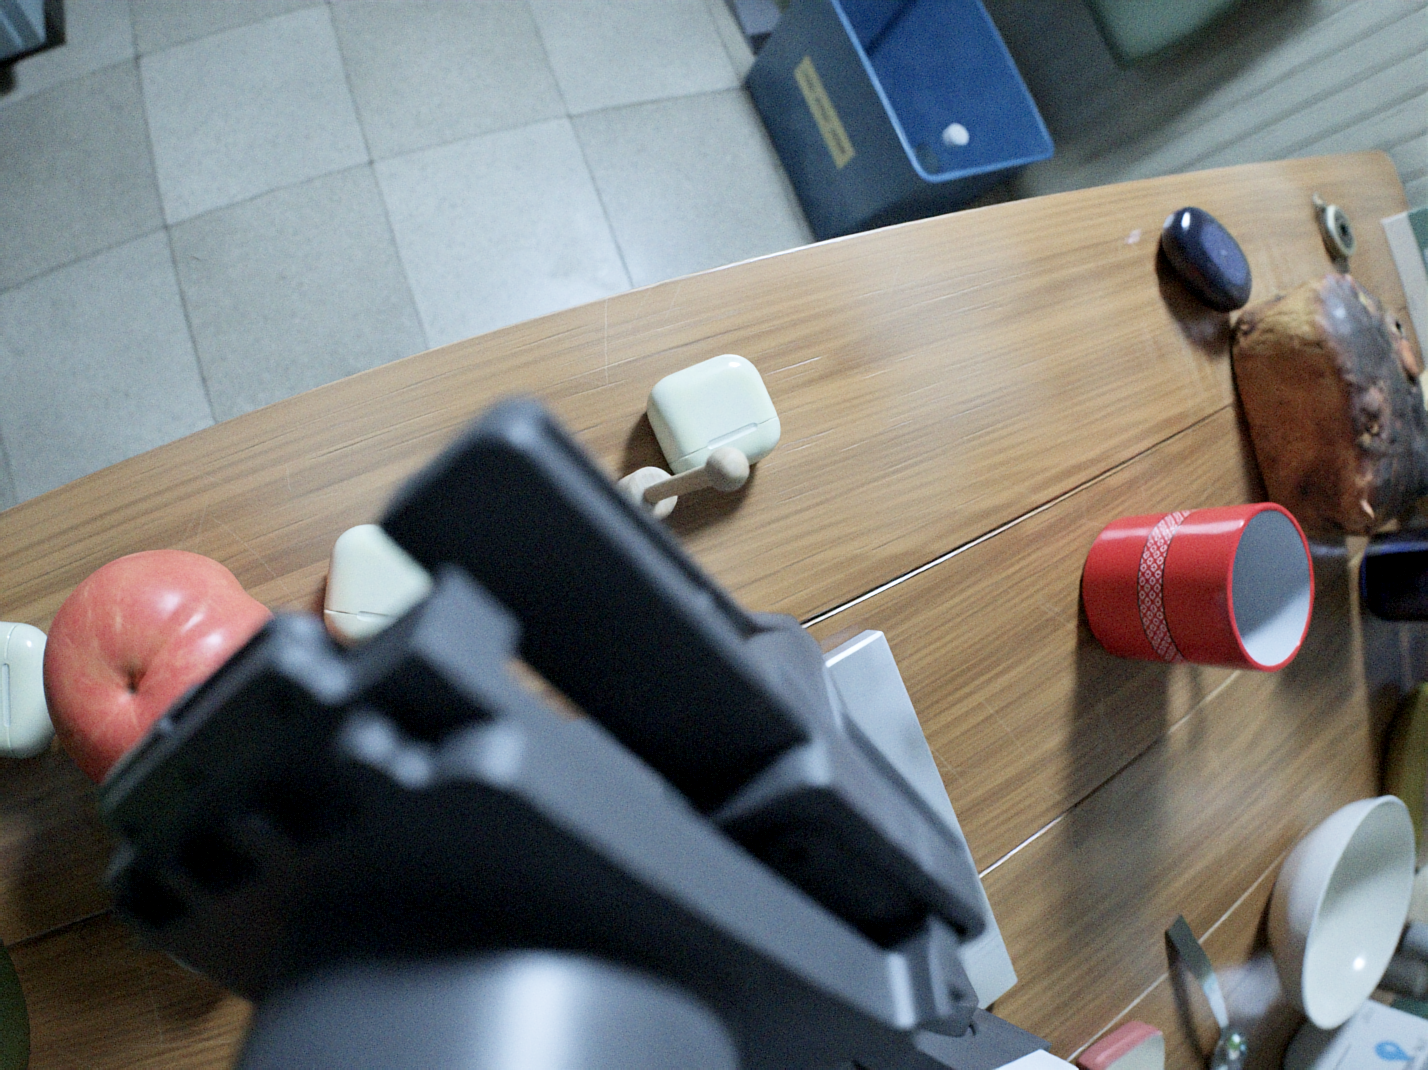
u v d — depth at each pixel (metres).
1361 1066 0.391
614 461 0.312
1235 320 0.453
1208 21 0.708
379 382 0.282
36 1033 0.208
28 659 0.212
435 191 1.016
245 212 0.923
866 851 0.093
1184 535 0.334
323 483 0.273
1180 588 0.326
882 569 0.349
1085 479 0.397
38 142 0.815
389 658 0.060
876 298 0.360
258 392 0.920
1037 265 0.398
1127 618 0.359
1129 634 0.362
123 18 0.860
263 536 0.264
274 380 0.928
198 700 0.081
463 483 0.071
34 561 0.231
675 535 0.318
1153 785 0.402
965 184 1.036
